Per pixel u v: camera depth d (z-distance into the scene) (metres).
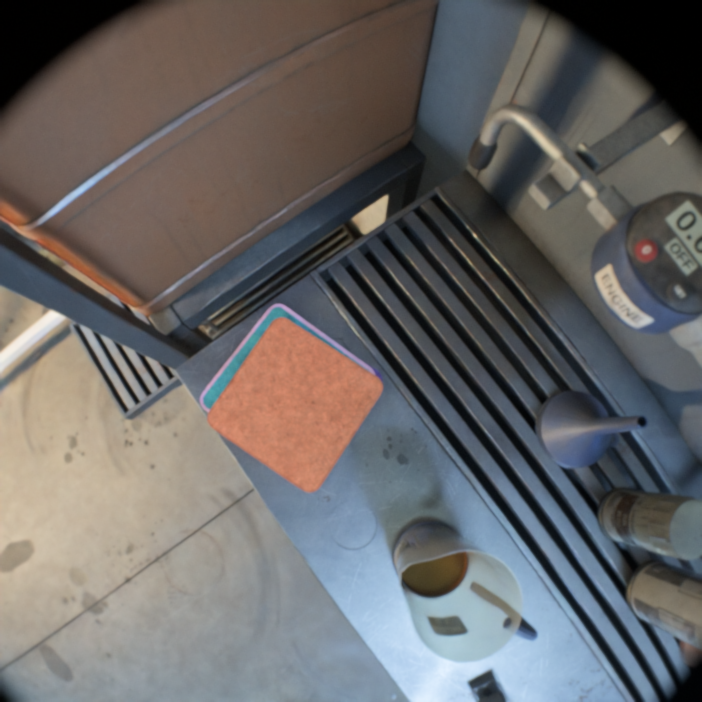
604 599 0.651
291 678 1.436
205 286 0.736
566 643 0.599
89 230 0.470
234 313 1.398
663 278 0.248
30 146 0.328
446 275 0.735
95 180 0.411
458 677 0.598
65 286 0.405
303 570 1.488
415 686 0.598
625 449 0.637
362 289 0.735
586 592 0.609
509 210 0.688
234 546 1.507
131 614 1.481
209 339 0.919
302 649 1.450
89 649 1.464
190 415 1.577
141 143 0.412
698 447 0.612
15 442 1.583
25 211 0.387
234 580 1.490
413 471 0.642
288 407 0.654
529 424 0.695
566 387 0.665
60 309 0.427
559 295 0.674
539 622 0.605
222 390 0.664
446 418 0.652
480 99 0.600
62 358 1.624
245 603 1.478
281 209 0.698
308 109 0.526
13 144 0.313
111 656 1.459
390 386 0.661
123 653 1.460
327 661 1.441
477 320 0.722
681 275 0.243
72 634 1.473
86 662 1.457
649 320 0.267
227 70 0.399
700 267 0.237
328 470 0.642
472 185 0.706
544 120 0.499
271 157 0.568
